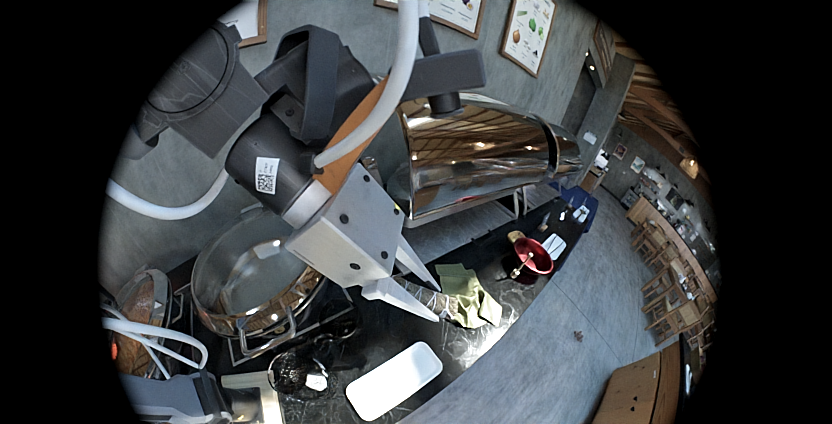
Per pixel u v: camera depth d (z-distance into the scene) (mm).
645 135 3047
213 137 52
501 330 449
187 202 365
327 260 133
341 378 341
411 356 386
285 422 259
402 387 343
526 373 1143
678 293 1039
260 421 234
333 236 110
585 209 1243
